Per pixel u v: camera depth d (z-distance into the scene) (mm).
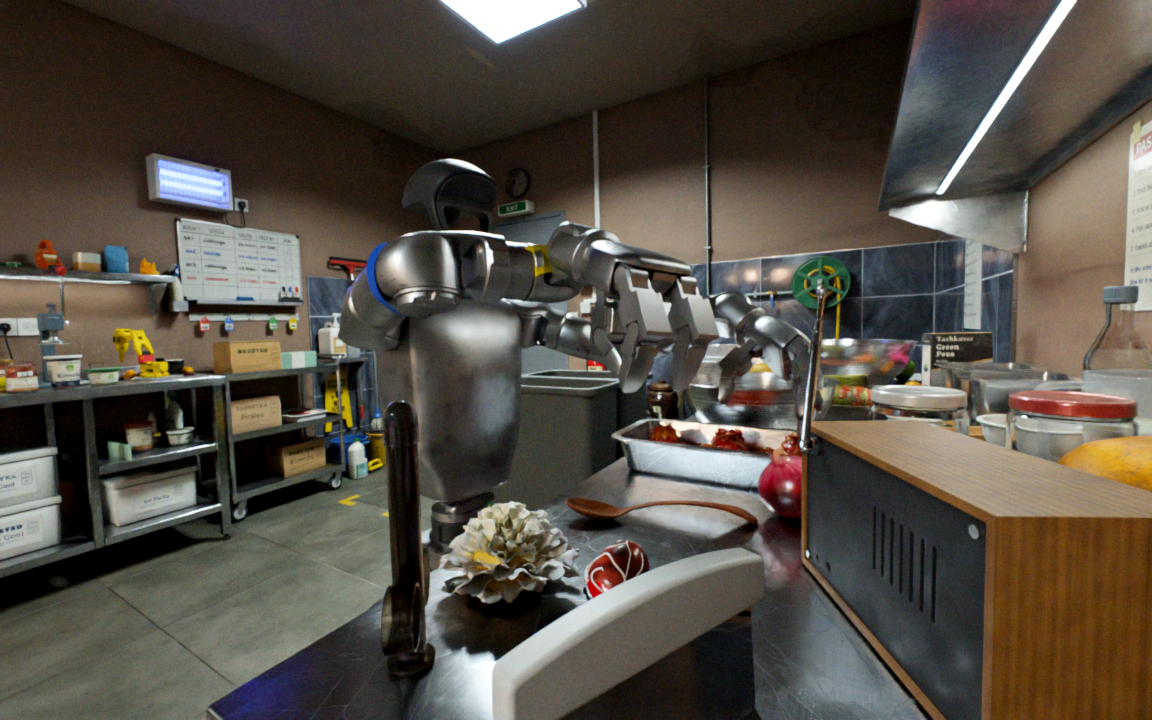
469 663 297
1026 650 203
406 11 2653
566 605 356
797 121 3182
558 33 2891
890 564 282
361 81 3380
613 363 421
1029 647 203
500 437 711
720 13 2748
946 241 2484
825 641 308
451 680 283
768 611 341
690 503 495
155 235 2829
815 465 380
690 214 3598
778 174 3264
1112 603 199
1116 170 884
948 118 896
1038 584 201
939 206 1450
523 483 1708
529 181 4334
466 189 665
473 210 696
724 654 240
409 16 2696
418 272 428
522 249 480
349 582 2067
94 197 2602
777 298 3309
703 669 231
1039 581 201
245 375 2771
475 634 325
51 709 1403
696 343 392
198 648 1659
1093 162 971
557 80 3443
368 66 3192
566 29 2854
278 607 1894
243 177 3233
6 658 1635
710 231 3529
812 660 291
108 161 2649
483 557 369
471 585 353
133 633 1754
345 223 3881
